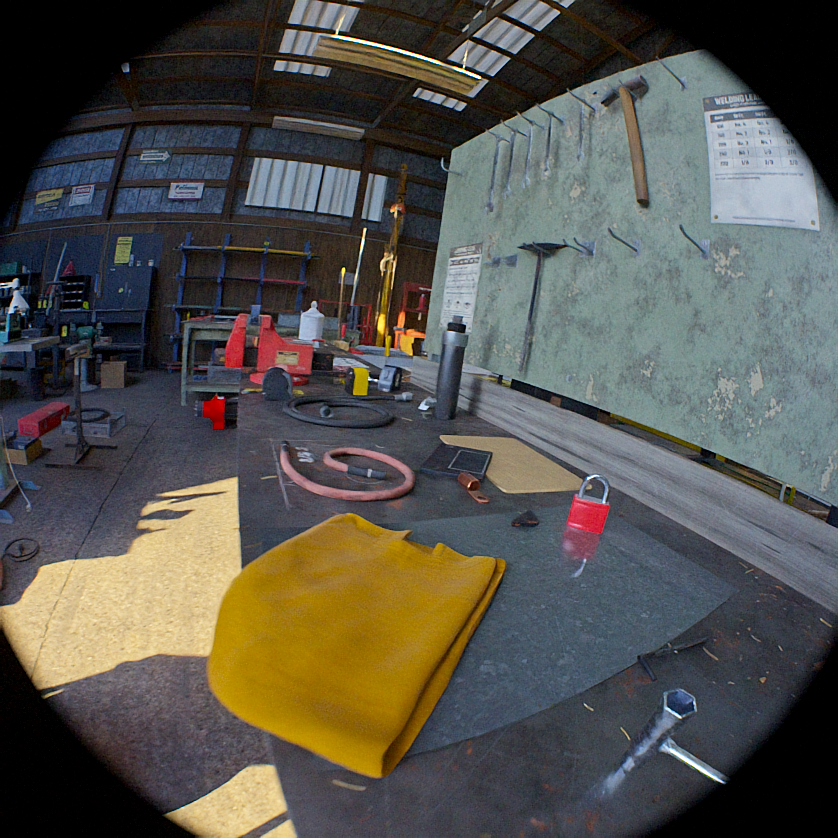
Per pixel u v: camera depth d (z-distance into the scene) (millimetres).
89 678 783
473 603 331
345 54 1994
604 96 636
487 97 5402
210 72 4096
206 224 5464
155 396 4117
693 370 584
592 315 800
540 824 139
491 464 752
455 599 331
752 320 471
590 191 771
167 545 1641
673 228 592
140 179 4794
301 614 281
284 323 4280
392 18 3622
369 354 3049
